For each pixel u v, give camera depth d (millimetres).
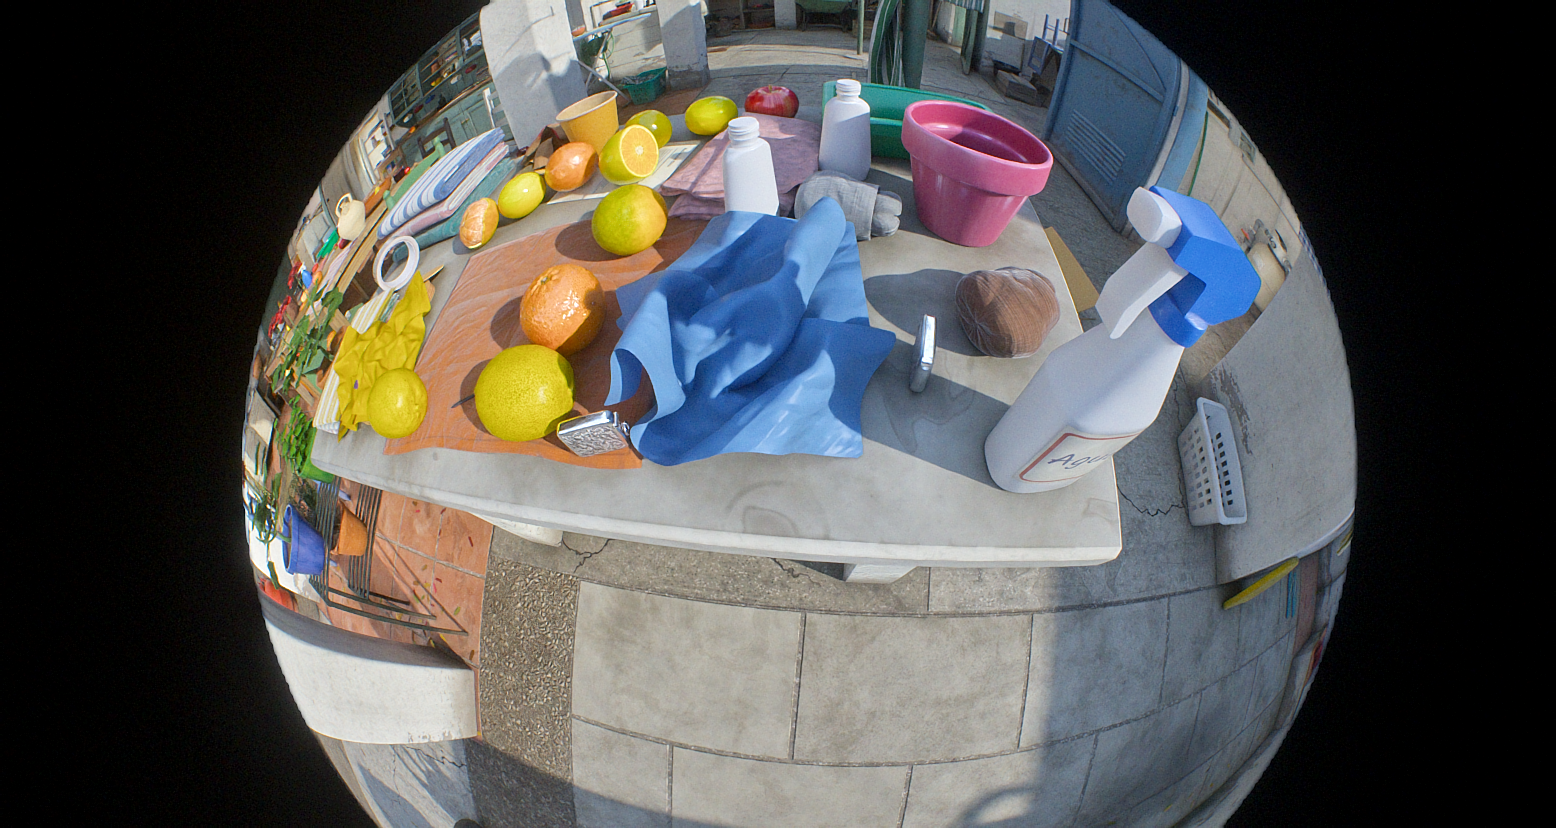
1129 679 901
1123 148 1212
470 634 988
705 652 998
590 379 334
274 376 241
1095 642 958
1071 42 953
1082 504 289
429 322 383
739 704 952
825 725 930
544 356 274
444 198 391
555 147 459
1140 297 118
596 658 986
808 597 1044
